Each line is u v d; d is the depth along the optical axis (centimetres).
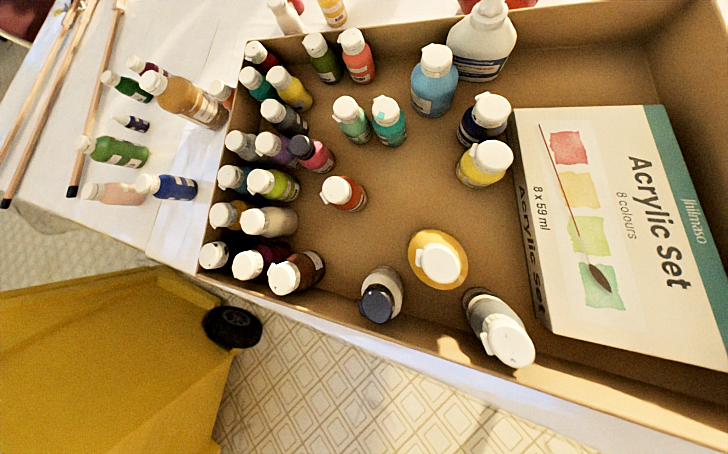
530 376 20.2
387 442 79.3
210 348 83.9
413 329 25.5
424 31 33.1
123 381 64.0
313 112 41.8
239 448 92.5
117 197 44.4
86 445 49.0
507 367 21.0
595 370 22.9
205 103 42.8
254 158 36.3
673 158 22.9
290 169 39.6
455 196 31.2
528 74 32.5
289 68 46.4
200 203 44.7
